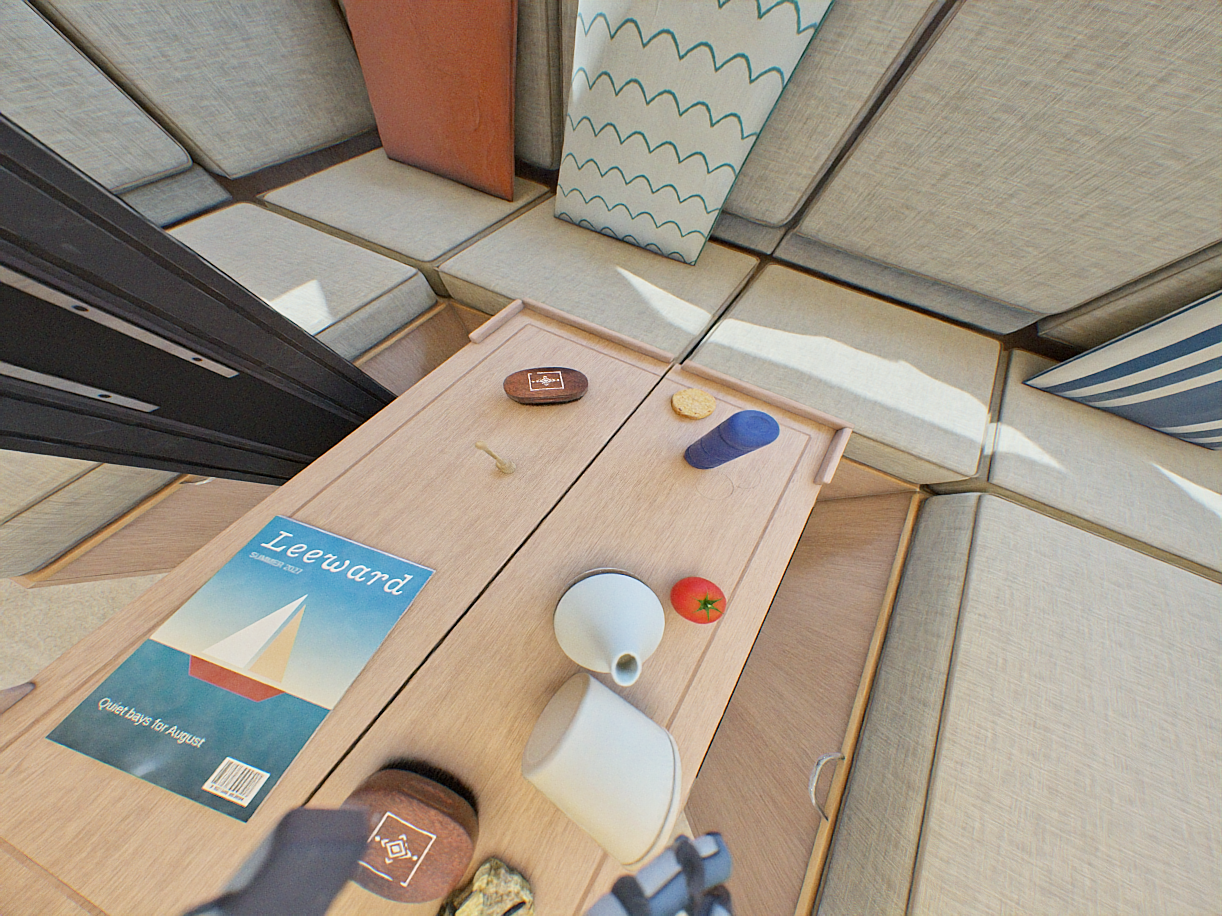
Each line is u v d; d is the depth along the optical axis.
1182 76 0.338
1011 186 0.456
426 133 0.607
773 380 0.535
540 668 0.276
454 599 0.294
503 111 0.564
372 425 0.360
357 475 0.335
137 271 0.193
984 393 0.566
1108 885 0.300
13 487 0.373
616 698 0.237
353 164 0.703
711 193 0.525
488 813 0.236
